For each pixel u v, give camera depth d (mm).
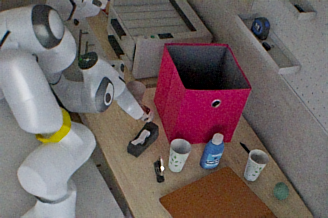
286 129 2087
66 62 1450
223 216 1861
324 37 1761
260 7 2025
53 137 1352
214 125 2040
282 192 1976
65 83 1641
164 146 2047
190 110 1928
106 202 1782
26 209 1686
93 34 2496
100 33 2454
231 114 2017
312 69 1845
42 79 1270
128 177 1902
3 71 1222
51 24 1240
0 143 1830
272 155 2207
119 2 2338
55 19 1250
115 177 1890
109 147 1972
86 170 1849
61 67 1461
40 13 1227
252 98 2245
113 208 1774
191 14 2381
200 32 2300
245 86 1991
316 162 1971
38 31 1232
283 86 2046
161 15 2385
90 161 1880
